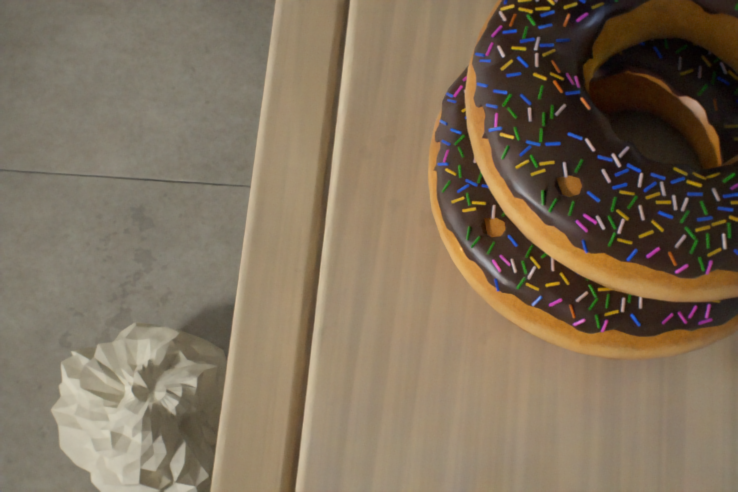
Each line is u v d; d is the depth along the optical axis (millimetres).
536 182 411
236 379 488
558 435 451
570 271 436
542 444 450
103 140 1335
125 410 1141
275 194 513
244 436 481
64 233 1301
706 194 408
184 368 1163
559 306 436
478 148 426
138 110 1345
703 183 410
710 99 461
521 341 463
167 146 1331
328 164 523
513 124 416
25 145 1335
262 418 483
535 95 418
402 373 460
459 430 452
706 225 405
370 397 457
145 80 1357
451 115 459
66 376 1183
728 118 457
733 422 451
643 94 472
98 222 1305
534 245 439
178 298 1276
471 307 467
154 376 1159
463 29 505
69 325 1269
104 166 1325
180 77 1357
